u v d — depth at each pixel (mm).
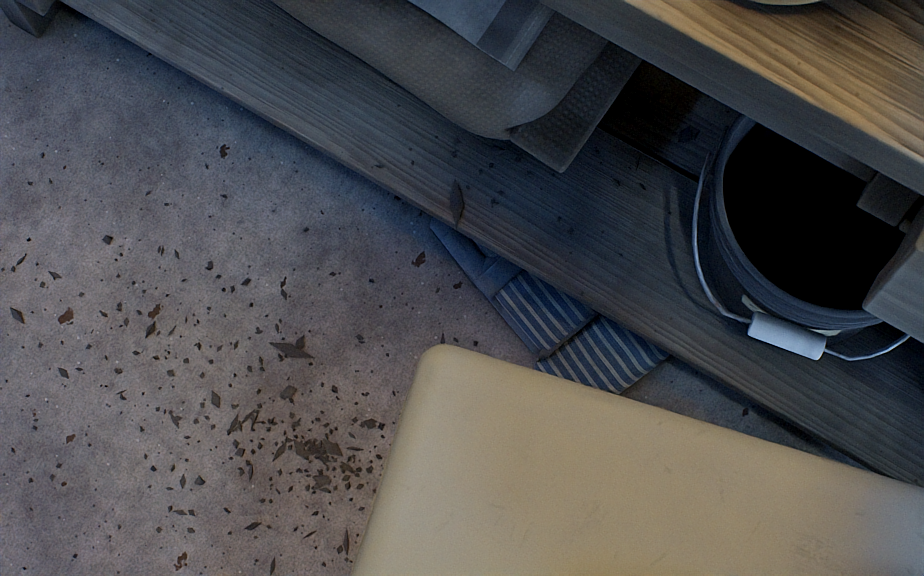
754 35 741
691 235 1415
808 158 1411
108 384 1587
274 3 1476
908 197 838
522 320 1570
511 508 644
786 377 1383
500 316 1595
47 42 1675
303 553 1544
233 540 1548
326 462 1564
